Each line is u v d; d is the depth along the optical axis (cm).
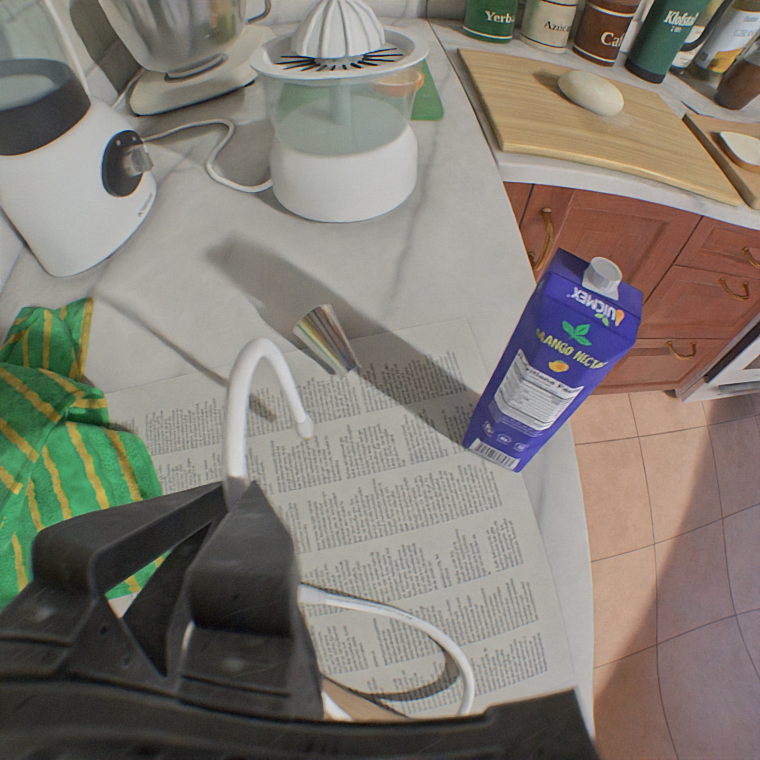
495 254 39.1
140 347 34.2
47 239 31.2
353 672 24.4
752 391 125.2
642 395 133.0
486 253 39.1
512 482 30.3
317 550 28.0
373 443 31.3
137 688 5.1
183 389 32.6
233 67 51.1
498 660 24.8
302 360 33.9
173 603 9.7
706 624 97.5
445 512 29.3
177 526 10.3
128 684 5.1
